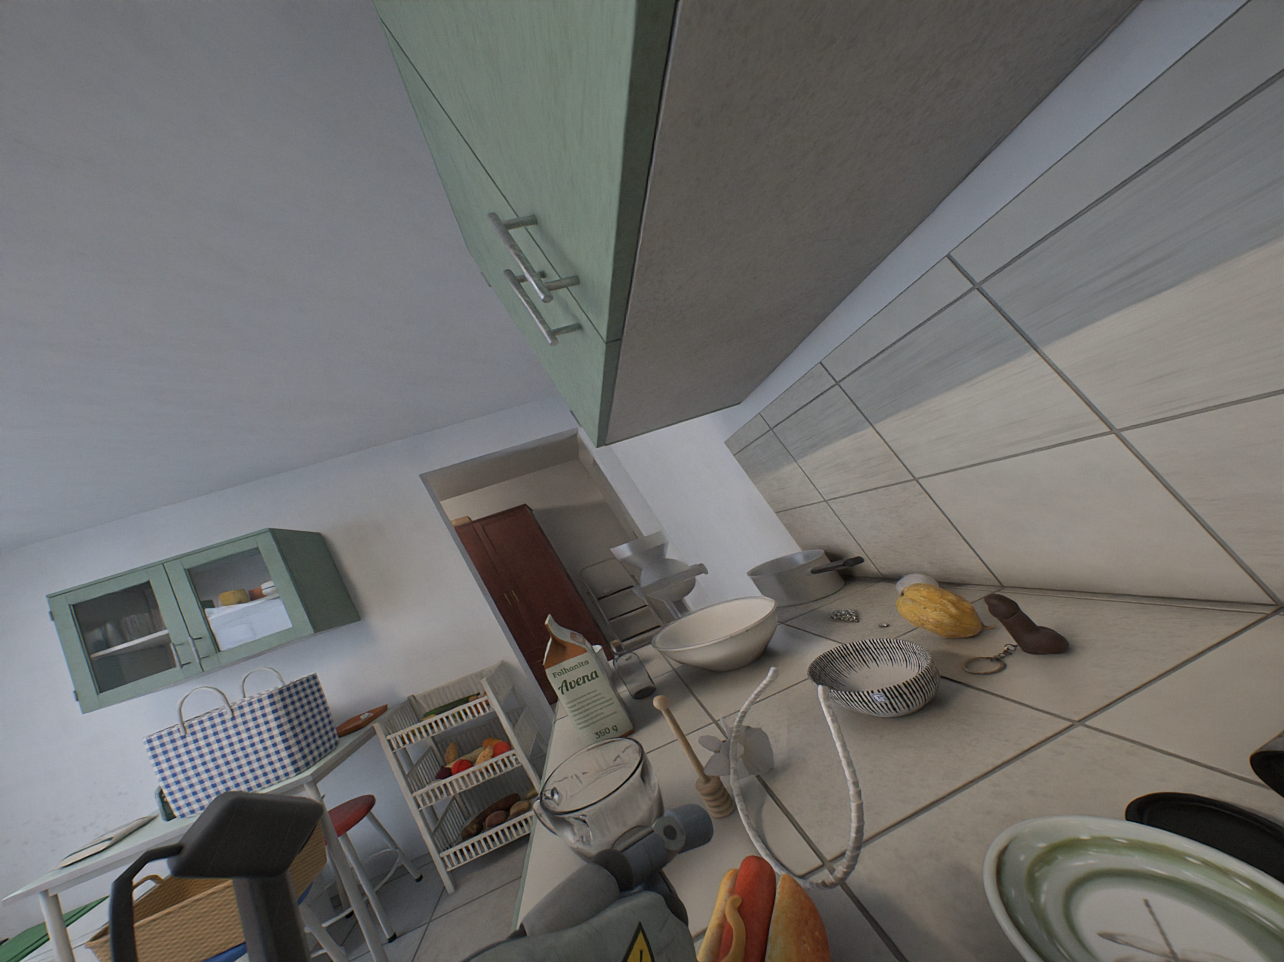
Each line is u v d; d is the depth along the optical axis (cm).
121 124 64.7
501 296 78.1
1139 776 21.0
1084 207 27.4
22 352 95.1
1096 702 26.7
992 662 35.0
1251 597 30.3
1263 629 27.8
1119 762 22.1
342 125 74.8
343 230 93.7
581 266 33.2
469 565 199.1
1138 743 23.0
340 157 79.6
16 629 172.2
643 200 23.6
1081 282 29.4
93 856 114.9
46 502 155.3
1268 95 20.2
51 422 118.4
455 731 176.1
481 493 361.9
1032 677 31.3
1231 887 14.8
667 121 19.4
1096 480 34.9
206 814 10.3
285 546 164.9
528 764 147.1
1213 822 17.5
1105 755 22.8
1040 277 31.2
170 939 89.2
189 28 57.9
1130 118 24.0
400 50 47.2
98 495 162.9
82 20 54.1
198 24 57.8
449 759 166.0
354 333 126.3
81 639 146.1
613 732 45.0
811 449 67.0
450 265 114.0
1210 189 23.0
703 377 57.1
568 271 36.6
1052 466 37.3
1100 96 25.1
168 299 95.0
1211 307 25.0
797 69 19.2
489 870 140.0
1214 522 29.9
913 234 38.1
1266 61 19.8
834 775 28.6
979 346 37.3
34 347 94.9
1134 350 28.9
